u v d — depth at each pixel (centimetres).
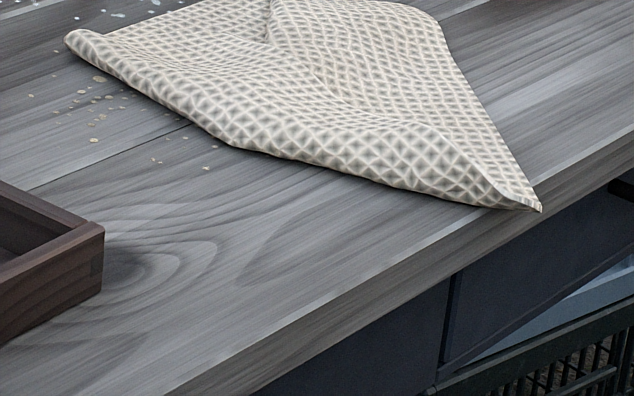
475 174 78.3
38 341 66.5
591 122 88.8
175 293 70.5
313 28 91.4
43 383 64.1
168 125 83.6
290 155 80.7
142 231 74.5
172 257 72.9
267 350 69.2
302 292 71.6
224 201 77.6
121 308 69.1
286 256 74.0
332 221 77.0
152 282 71.0
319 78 87.3
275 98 83.1
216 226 75.6
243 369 68.3
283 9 93.1
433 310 88.0
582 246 98.7
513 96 90.6
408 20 95.3
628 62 96.1
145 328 68.0
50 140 81.0
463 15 99.6
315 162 80.7
